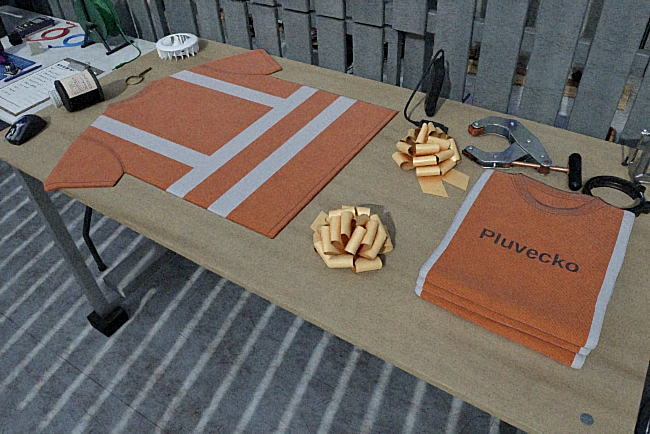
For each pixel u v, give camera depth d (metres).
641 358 0.734
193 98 1.374
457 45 1.226
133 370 1.671
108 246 2.118
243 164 1.135
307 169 1.110
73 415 1.559
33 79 1.660
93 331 1.796
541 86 1.170
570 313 0.728
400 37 1.338
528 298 0.756
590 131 1.168
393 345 0.775
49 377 1.663
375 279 0.875
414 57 1.367
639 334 0.764
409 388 1.577
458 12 1.174
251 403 1.566
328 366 1.650
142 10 1.801
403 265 0.895
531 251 0.830
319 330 1.756
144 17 1.819
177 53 1.579
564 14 1.048
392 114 1.258
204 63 1.534
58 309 1.878
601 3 2.603
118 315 1.773
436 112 1.267
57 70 1.700
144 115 1.321
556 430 0.663
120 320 1.789
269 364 1.666
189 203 1.051
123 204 1.060
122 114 1.331
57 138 1.270
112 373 1.666
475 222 0.880
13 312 1.876
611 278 0.767
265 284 0.879
